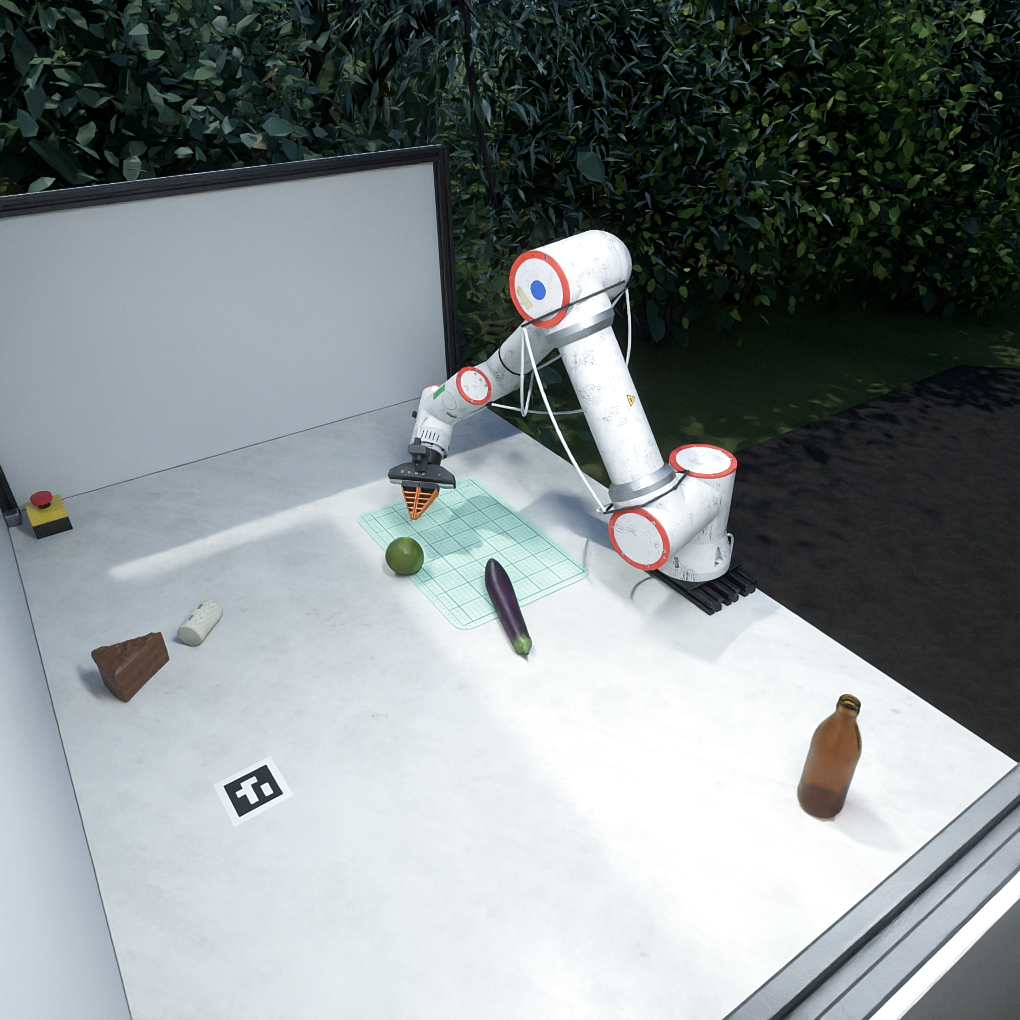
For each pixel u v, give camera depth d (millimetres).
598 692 1269
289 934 950
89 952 781
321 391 2017
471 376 1542
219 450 1935
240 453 1943
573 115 3591
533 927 953
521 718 1226
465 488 1788
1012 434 3732
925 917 315
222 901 985
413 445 1525
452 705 1250
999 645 2549
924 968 299
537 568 1538
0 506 1683
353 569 1547
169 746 1189
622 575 1520
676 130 3548
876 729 1198
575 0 3502
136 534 1657
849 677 1289
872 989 292
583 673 1304
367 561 1568
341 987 898
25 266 1539
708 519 1349
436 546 1603
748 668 1309
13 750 789
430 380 2189
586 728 1208
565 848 1040
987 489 3332
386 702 1257
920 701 1244
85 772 1152
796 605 2726
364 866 1022
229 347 1834
